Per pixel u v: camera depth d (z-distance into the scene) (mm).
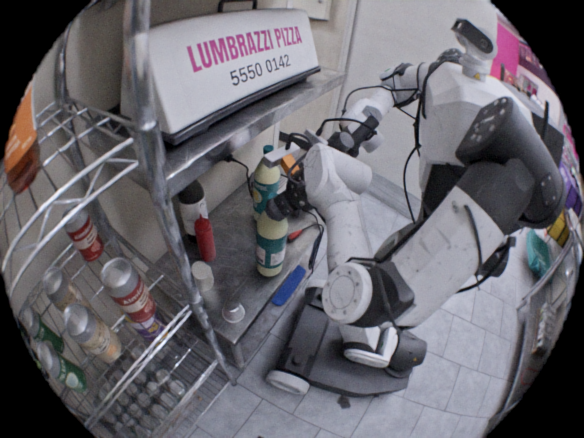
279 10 568
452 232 260
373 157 2040
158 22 474
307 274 1486
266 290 889
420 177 521
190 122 446
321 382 1078
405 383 1074
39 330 259
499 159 228
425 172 479
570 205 1197
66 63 315
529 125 198
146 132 230
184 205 823
